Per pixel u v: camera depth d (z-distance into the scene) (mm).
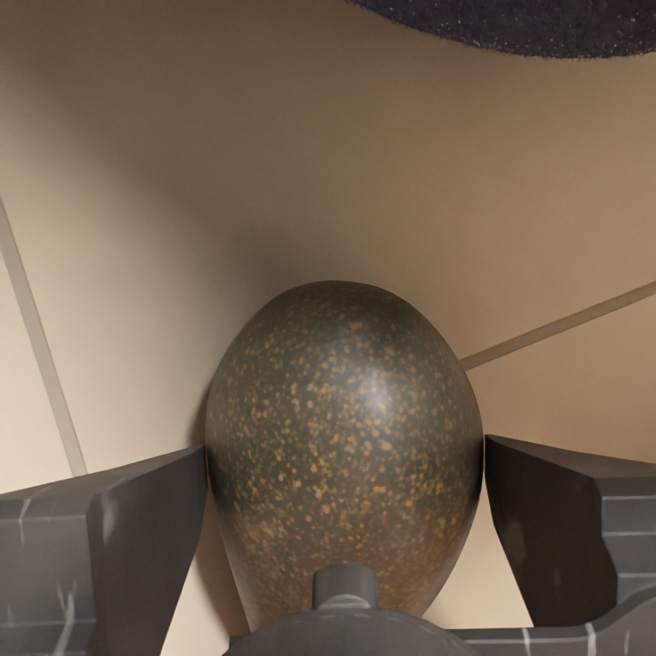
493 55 282
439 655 149
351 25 267
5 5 240
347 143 275
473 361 306
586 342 317
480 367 307
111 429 274
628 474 183
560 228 303
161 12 251
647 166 308
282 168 271
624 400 327
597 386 323
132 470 212
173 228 266
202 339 276
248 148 267
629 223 311
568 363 317
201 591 295
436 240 291
